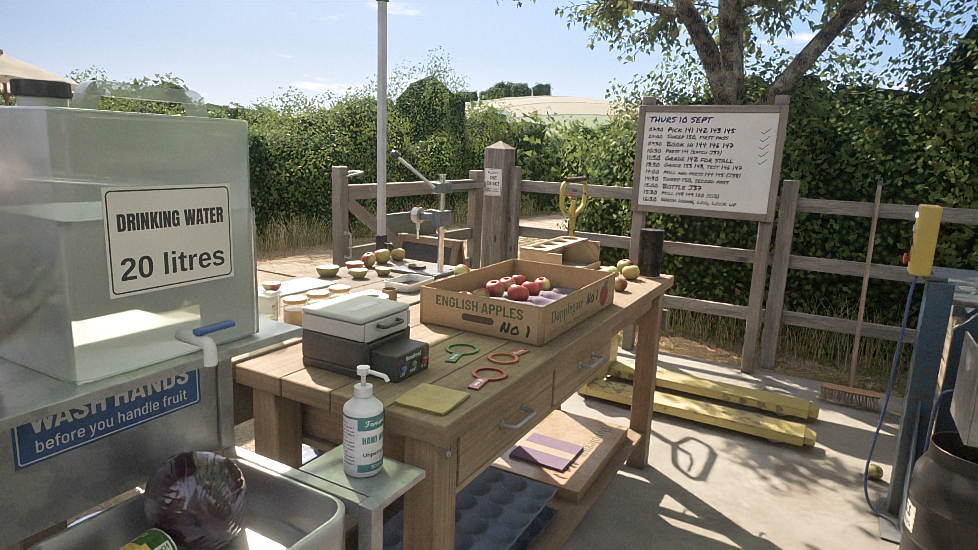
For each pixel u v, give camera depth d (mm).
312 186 8487
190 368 913
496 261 5000
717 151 3986
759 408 3561
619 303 2177
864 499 2657
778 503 2597
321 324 1419
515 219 4979
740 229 4568
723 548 2285
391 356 1368
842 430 3320
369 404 1125
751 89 5742
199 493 1000
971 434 1868
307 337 1448
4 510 909
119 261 827
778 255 4062
